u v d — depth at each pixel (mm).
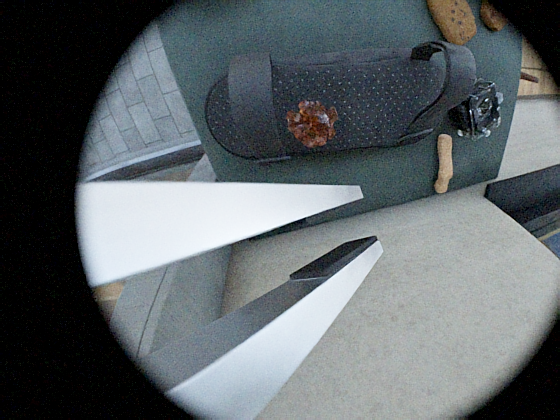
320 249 323
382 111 230
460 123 285
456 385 166
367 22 220
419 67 210
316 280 59
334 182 323
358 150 303
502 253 267
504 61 269
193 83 218
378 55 200
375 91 216
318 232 353
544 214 382
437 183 347
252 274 303
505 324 198
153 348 139
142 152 1048
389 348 204
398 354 198
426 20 228
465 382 166
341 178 322
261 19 200
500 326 198
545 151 457
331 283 56
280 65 187
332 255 74
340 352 208
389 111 231
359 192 82
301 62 191
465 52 150
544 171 356
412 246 302
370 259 74
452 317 217
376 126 236
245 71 126
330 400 174
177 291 191
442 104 176
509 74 282
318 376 192
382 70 206
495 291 229
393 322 224
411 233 322
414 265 277
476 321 208
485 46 254
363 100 219
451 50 147
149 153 1060
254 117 138
